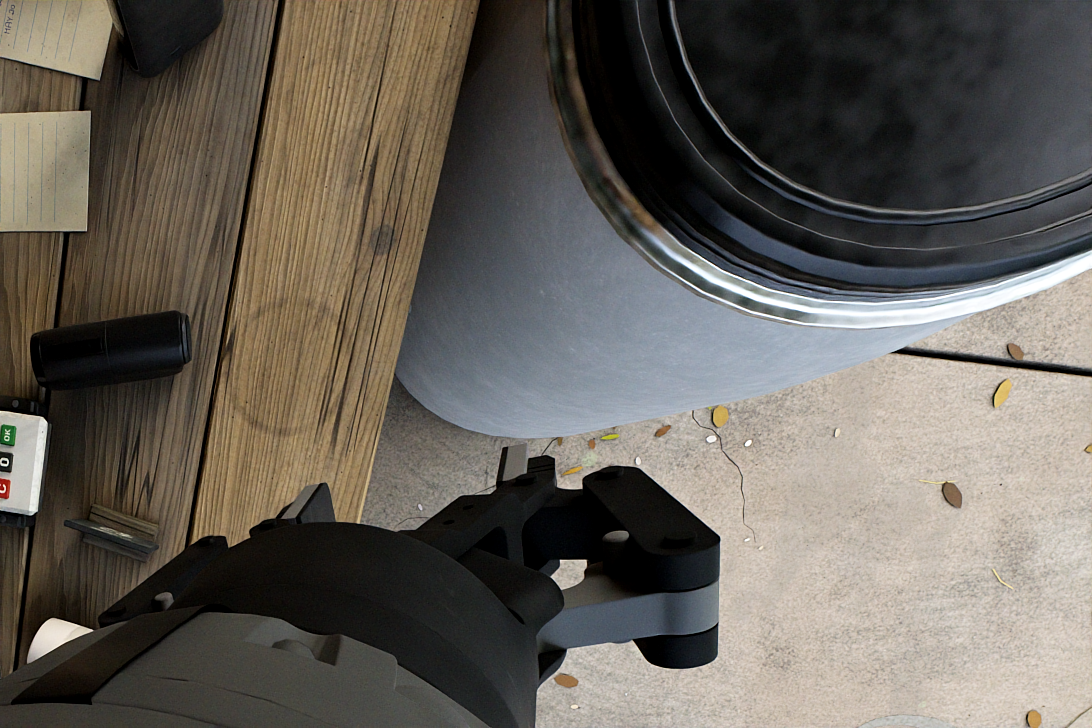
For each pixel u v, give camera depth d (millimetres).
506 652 128
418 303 922
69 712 71
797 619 1372
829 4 456
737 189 485
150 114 613
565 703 1477
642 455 1355
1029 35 444
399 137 587
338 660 83
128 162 624
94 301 654
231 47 593
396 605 118
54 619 697
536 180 578
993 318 1222
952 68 454
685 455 1343
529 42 545
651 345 622
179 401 661
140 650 80
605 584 158
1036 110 451
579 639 157
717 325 569
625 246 554
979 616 1321
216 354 648
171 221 629
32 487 641
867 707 1385
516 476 209
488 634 126
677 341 603
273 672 77
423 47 571
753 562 1363
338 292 619
